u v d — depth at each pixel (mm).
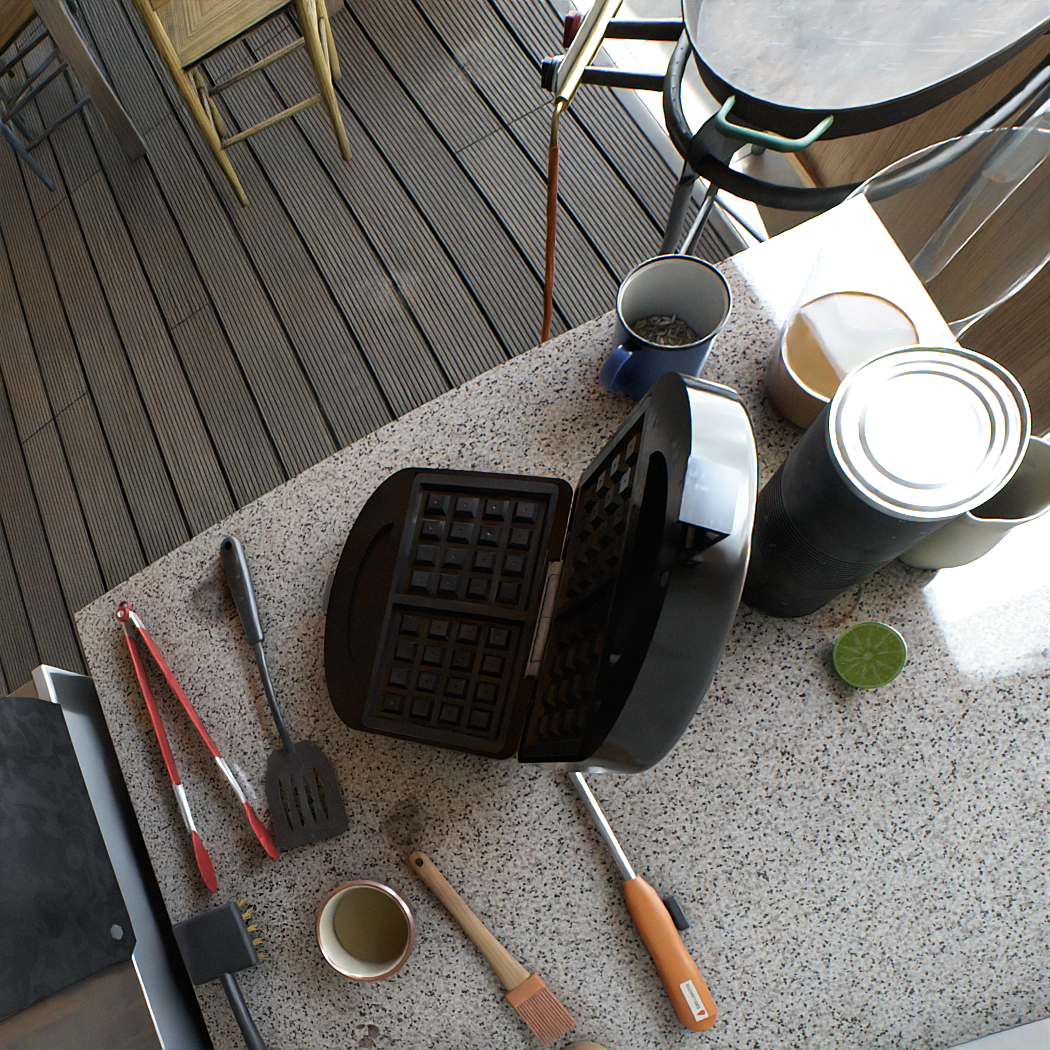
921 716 406
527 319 1298
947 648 396
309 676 596
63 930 546
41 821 571
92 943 575
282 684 606
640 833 491
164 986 672
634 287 416
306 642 596
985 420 244
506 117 1274
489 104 1290
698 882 475
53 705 650
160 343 1673
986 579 381
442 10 1313
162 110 1658
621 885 498
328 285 1477
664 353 406
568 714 384
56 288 1825
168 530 1675
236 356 1609
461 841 547
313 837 588
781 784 449
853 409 267
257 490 1570
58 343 1818
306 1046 609
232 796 630
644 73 591
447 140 1335
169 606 652
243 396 1577
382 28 1377
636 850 493
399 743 565
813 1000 442
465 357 1359
